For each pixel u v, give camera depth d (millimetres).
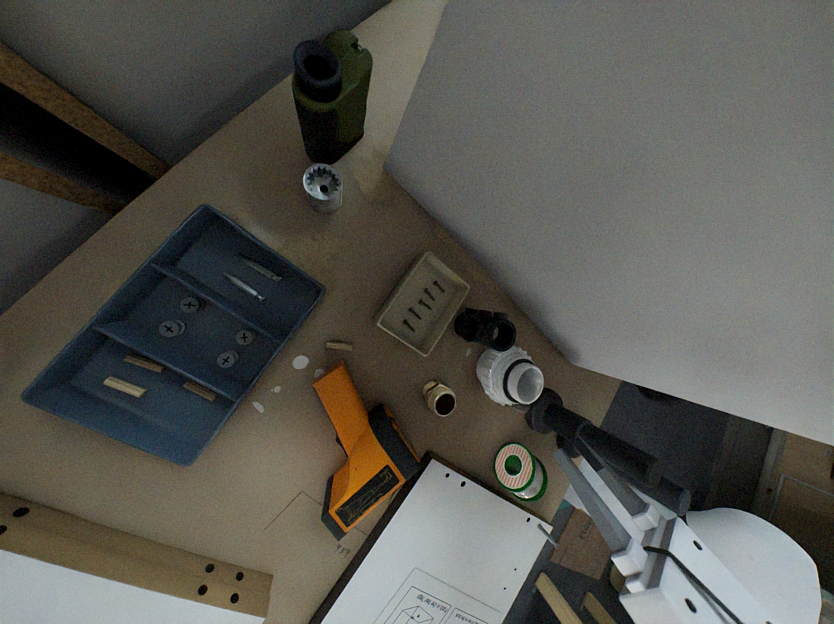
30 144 175
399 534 270
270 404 236
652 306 184
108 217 228
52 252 206
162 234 203
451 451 314
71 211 196
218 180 217
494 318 250
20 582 148
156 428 194
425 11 290
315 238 250
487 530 317
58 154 202
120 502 193
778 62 69
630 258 163
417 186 262
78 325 183
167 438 193
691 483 1744
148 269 179
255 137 227
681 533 178
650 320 198
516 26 103
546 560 1162
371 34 266
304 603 249
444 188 235
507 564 332
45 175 157
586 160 131
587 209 155
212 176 215
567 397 395
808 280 106
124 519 194
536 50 105
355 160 262
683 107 90
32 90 126
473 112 150
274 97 232
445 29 121
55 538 164
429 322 295
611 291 201
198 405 211
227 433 223
